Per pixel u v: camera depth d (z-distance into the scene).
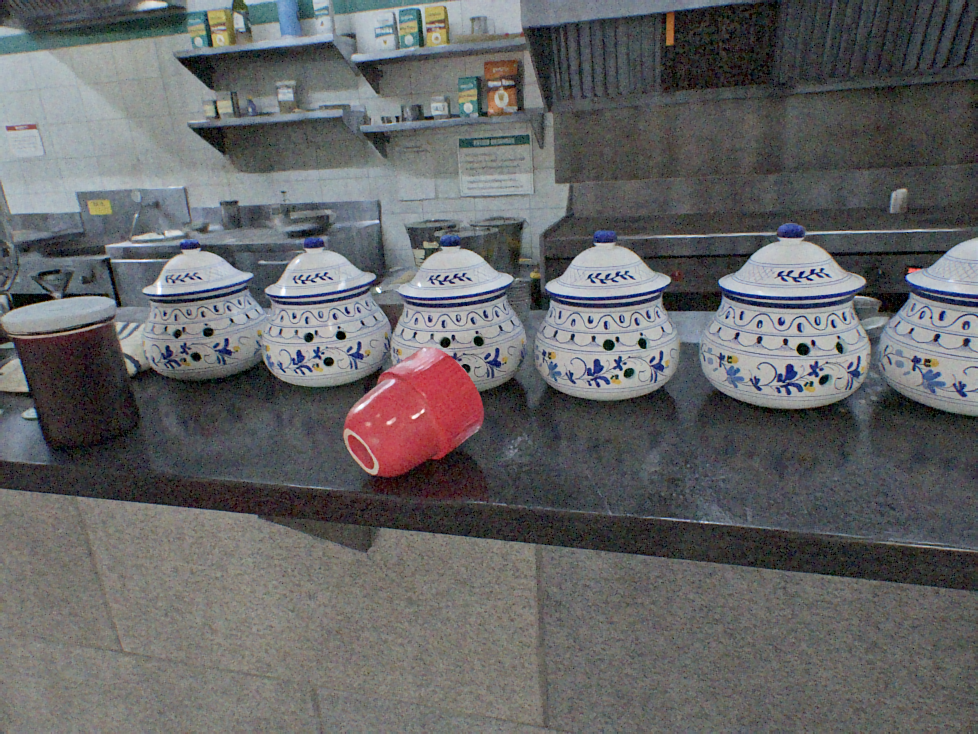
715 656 0.683
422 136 3.505
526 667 0.755
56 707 1.031
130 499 0.547
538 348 0.626
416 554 0.743
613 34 2.857
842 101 2.939
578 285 0.592
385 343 0.707
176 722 0.963
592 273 0.590
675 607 0.676
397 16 3.337
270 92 3.648
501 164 3.426
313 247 0.685
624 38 2.858
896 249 2.347
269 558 0.806
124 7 3.609
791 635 0.651
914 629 0.615
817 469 0.474
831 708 0.667
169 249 3.323
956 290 0.512
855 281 0.546
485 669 0.773
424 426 0.479
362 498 0.482
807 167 3.060
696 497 0.448
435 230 3.262
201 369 0.715
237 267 3.254
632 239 2.576
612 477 0.481
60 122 4.071
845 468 0.473
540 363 0.624
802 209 3.081
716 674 0.690
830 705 0.666
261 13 3.516
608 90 3.048
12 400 0.723
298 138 3.694
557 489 0.469
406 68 3.410
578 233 2.815
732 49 2.808
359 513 0.488
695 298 3.408
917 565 0.389
